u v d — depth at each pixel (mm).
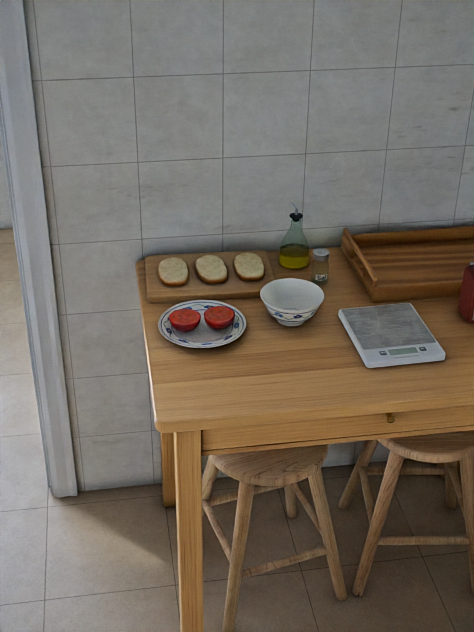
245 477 1975
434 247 2241
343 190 2186
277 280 1979
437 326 1939
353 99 2066
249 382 1758
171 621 2179
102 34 1902
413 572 2317
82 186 2075
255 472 1977
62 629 2156
